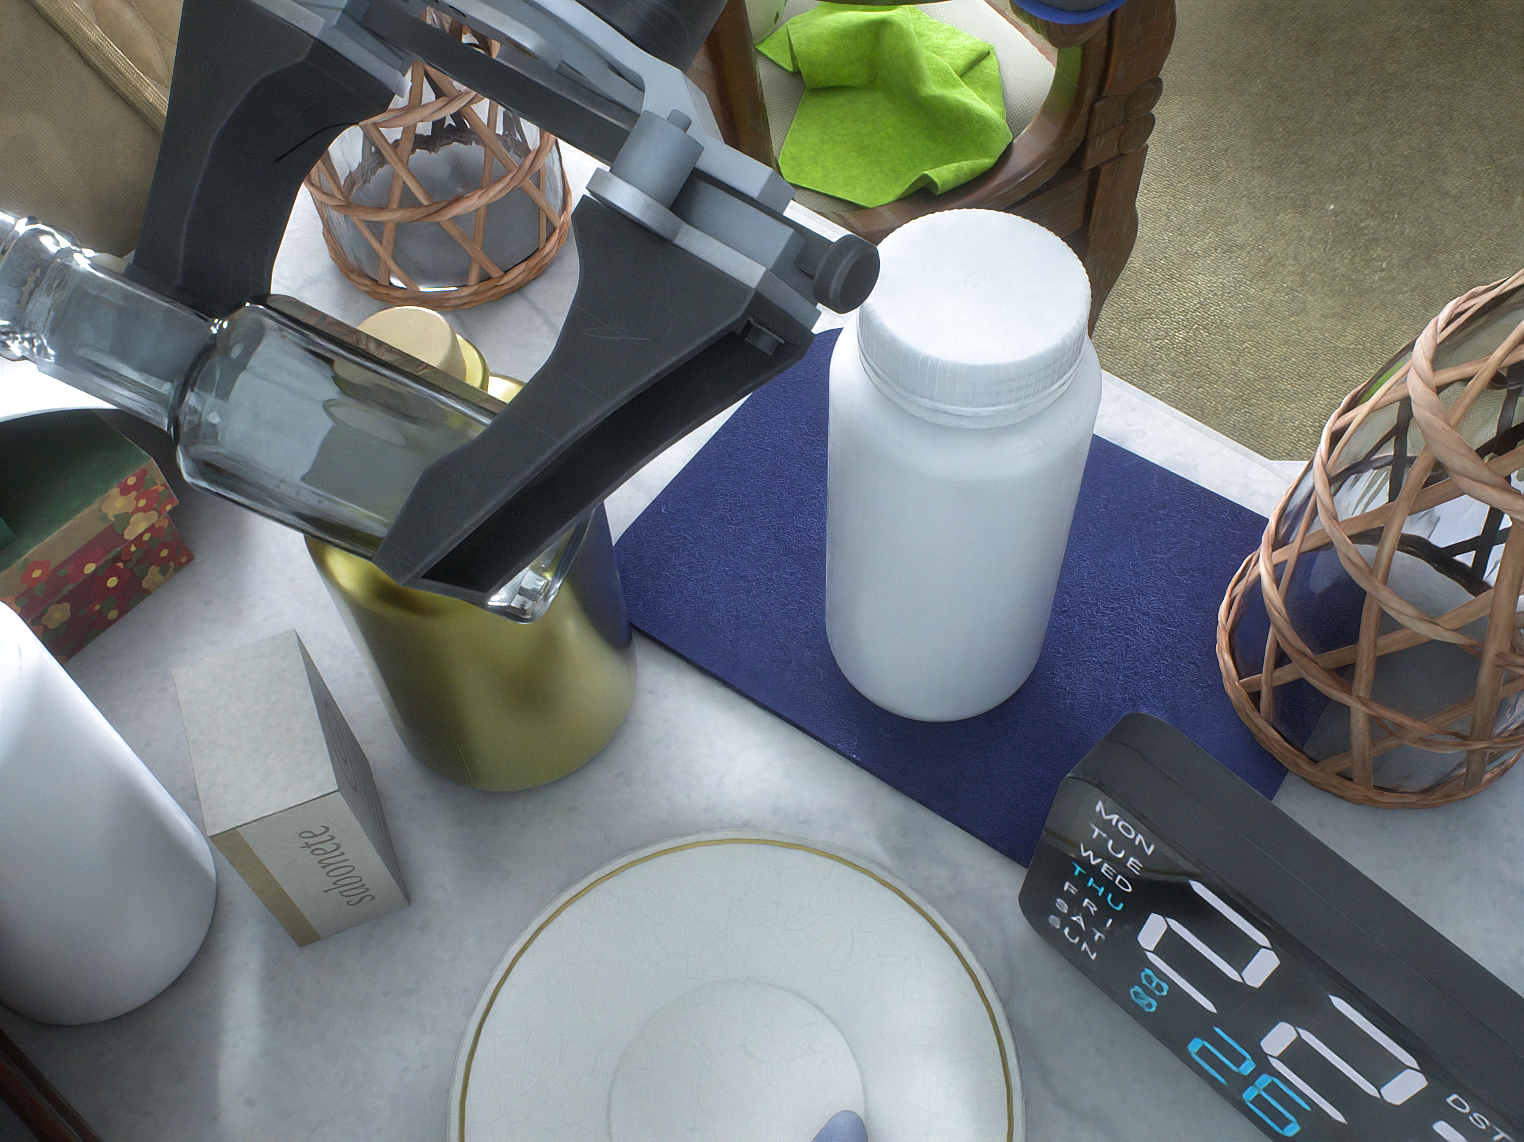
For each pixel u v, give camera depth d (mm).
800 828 473
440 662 409
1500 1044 323
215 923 460
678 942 442
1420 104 1878
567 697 445
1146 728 367
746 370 271
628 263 258
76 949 397
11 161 579
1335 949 335
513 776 467
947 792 474
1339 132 1853
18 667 349
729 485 546
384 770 488
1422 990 330
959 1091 412
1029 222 377
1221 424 1597
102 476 487
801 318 264
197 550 540
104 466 489
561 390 260
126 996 428
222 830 387
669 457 558
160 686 508
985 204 1238
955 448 371
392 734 496
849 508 410
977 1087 412
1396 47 1943
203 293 311
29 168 587
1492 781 459
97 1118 428
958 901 457
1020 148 1249
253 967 452
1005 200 1250
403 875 467
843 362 389
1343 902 341
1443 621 382
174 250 307
